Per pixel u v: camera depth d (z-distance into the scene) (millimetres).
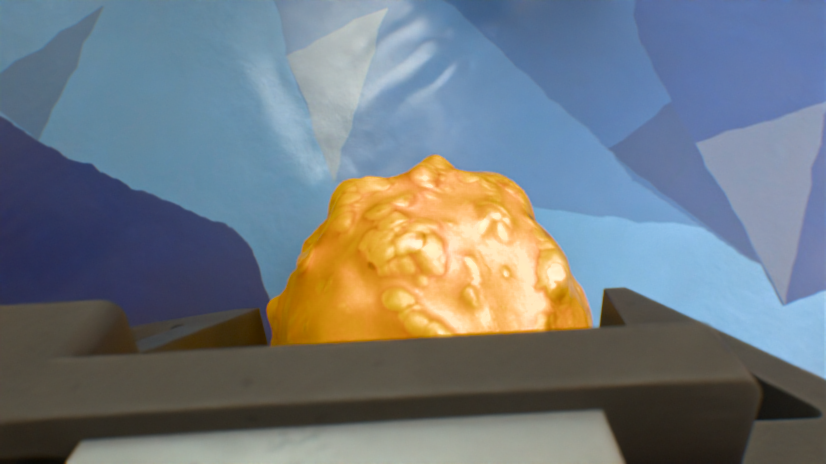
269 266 157
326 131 168
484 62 170
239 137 170
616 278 149
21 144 175
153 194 166
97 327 53
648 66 166
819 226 149
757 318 143
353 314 80
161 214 164
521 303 85
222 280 157
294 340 89
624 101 163
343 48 175
